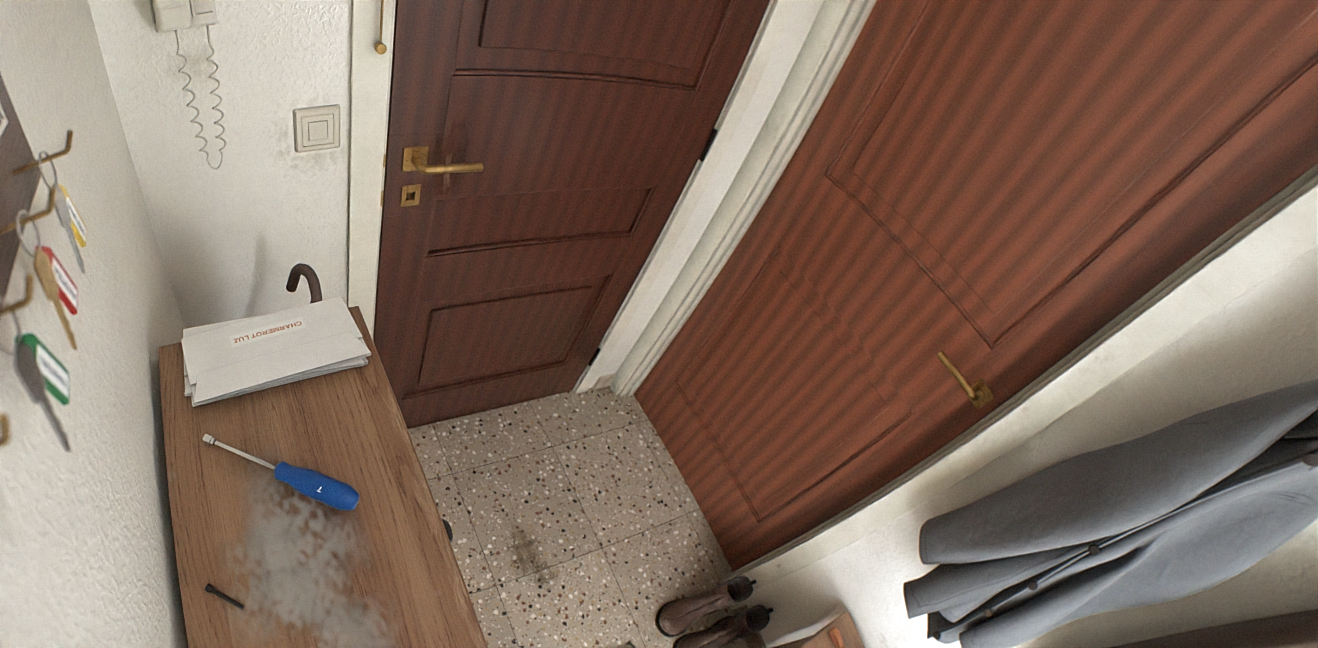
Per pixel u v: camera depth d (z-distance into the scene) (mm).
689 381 1542
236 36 622
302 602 477
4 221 240
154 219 848
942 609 584
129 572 387
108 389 441
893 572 820
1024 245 467
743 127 933
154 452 575
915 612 635
